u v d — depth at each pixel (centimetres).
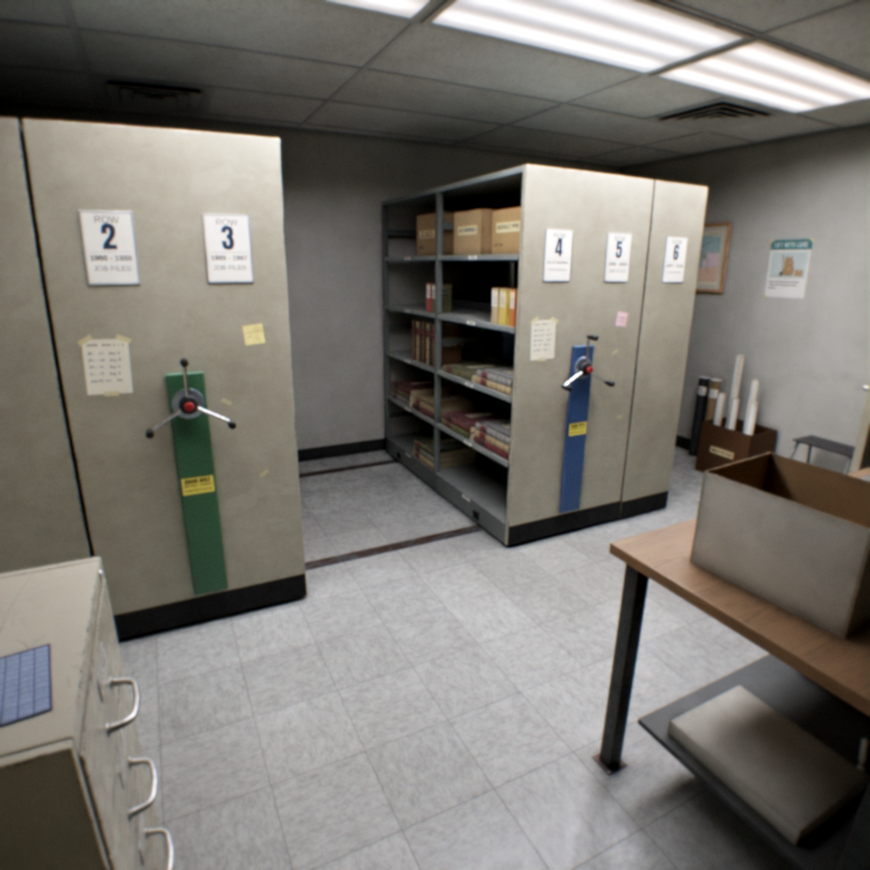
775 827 129.1
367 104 320.9
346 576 280.3
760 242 399.8
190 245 200.5
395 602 259.1
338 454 455.9
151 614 228.7
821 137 351.8
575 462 312.2
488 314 355.1
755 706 162.0
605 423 318.0
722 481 133.2
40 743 60.0
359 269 424.2
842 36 205.7
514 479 298.2
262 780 166.3
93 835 63.4
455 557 300.1
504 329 286.8
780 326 394.5
